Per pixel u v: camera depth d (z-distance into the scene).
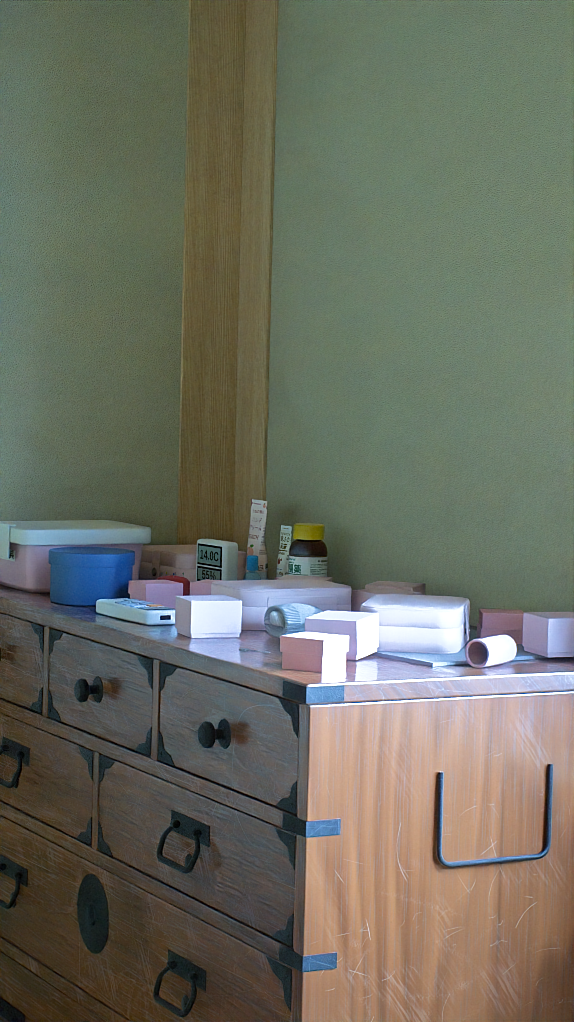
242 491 3.439
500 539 2.825
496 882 2.422
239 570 3.275
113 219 3.344
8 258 3.270
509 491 2.806
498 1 2.820
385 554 3.075
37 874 2.961
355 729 2.325
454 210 2.914
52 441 3.322
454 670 2.430
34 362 3.300
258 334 3.389
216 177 3.412
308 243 3.261
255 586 2.783
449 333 2.927
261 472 3.383
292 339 3.306
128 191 3.352
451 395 2.923
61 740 2.886
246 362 3.424
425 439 2.981
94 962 2.796
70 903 2.863
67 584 2.977
